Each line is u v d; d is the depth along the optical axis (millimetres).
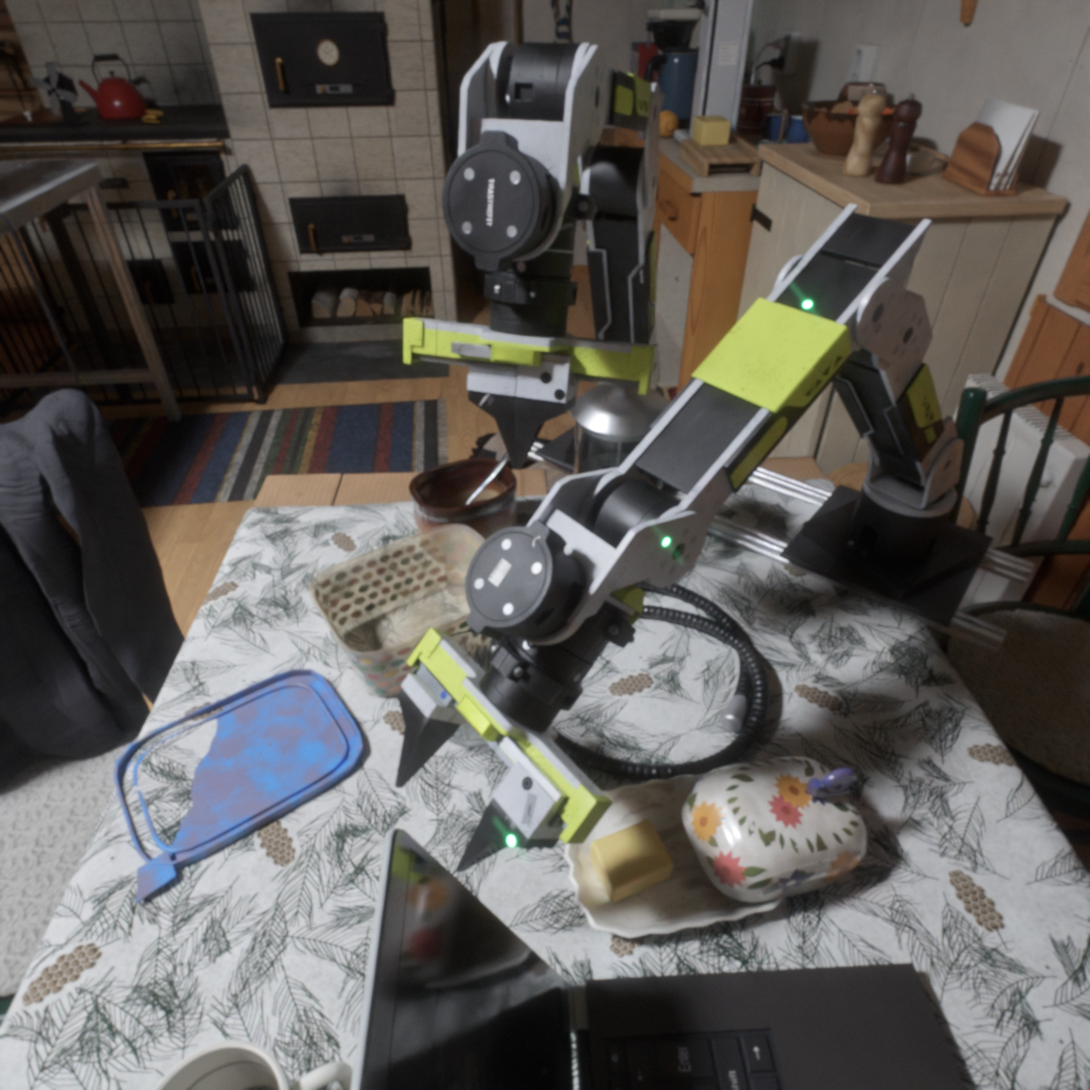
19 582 863
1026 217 1346
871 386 590
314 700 696
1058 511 1313
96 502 869
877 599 797
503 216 417
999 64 1491
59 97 2765
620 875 528
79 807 911
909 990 481
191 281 3141
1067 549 1151
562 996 470
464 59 3341
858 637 760
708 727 670
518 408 528
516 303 491
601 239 736
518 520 927
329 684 714
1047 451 1059
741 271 1983
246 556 865
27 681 889
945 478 747
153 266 3084
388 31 2602
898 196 1335
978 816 595
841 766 637
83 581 866
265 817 591
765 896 517
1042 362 1411
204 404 2812
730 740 658
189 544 2115
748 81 2797
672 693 702
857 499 890
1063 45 1330
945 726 665
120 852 572
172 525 2189
